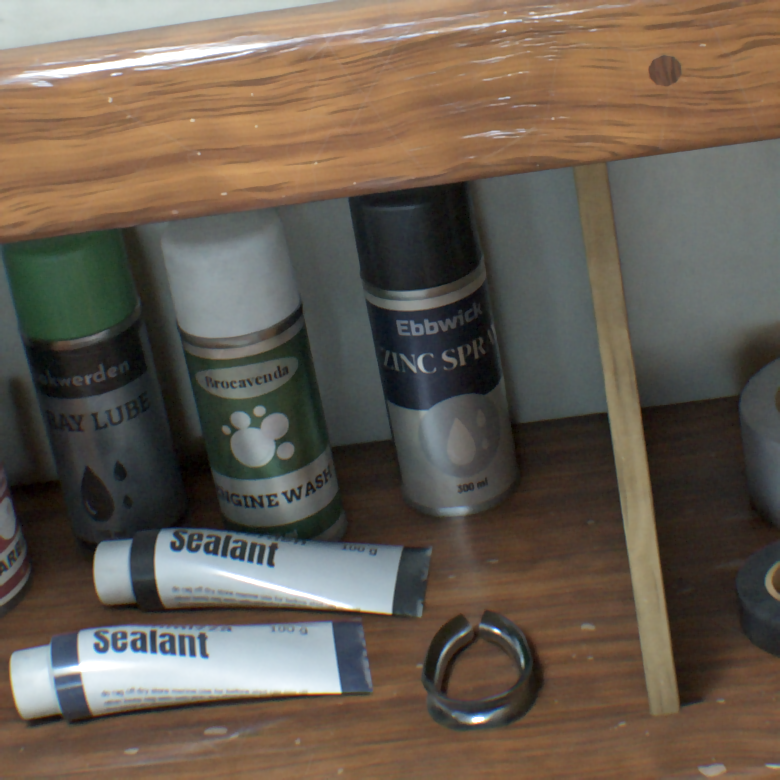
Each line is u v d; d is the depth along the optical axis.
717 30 0.608
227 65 0.616
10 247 0.965
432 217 0.948
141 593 0.951
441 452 0.992
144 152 0.627
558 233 1.039
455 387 0.979
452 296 0.964
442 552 0.977
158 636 0.895
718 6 0.605
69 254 0.955
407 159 0.626
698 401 1.070
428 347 0.970
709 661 0.867
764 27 0.608
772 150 1.019
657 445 1.036
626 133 0.621
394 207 0.945
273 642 0.906
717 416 1.053
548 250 1.042
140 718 0.892
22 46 0.636
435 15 0.611
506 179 1.028
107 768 0.845
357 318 1.059
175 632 0.901
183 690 0.882
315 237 1.043
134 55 0.619
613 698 0.854
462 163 0.626
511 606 0.927
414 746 0.828
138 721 0.890
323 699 0.885
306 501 0.981
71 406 0.982
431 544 0.985
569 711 0.851
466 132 0.622
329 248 1.045
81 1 0.628
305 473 0.977
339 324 1.061
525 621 0.915
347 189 0.632
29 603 0.991
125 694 0.881
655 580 0.797
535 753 0.812
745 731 0.804
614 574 0.938
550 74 0.615
